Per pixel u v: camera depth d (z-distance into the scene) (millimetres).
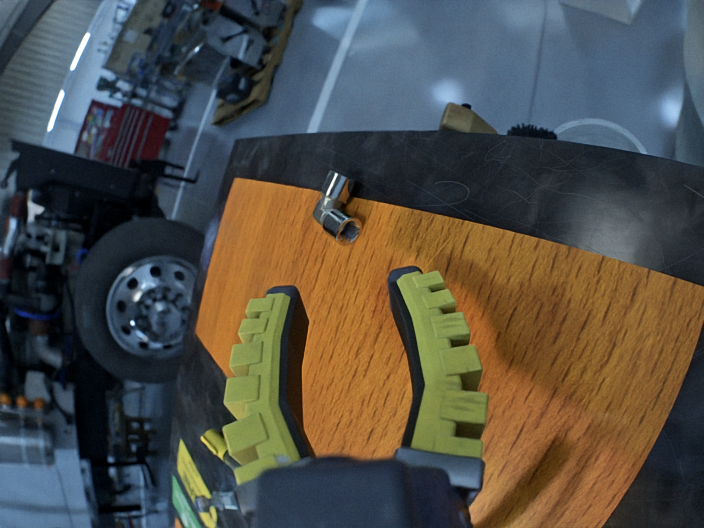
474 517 121
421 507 55
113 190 1881
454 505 60
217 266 330
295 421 87
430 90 1452
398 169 190
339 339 197
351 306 194
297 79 2330
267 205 278
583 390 106
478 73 1283
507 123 1171
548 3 1061
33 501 1326
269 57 2524
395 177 191
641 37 790
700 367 77
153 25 4578
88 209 1918
